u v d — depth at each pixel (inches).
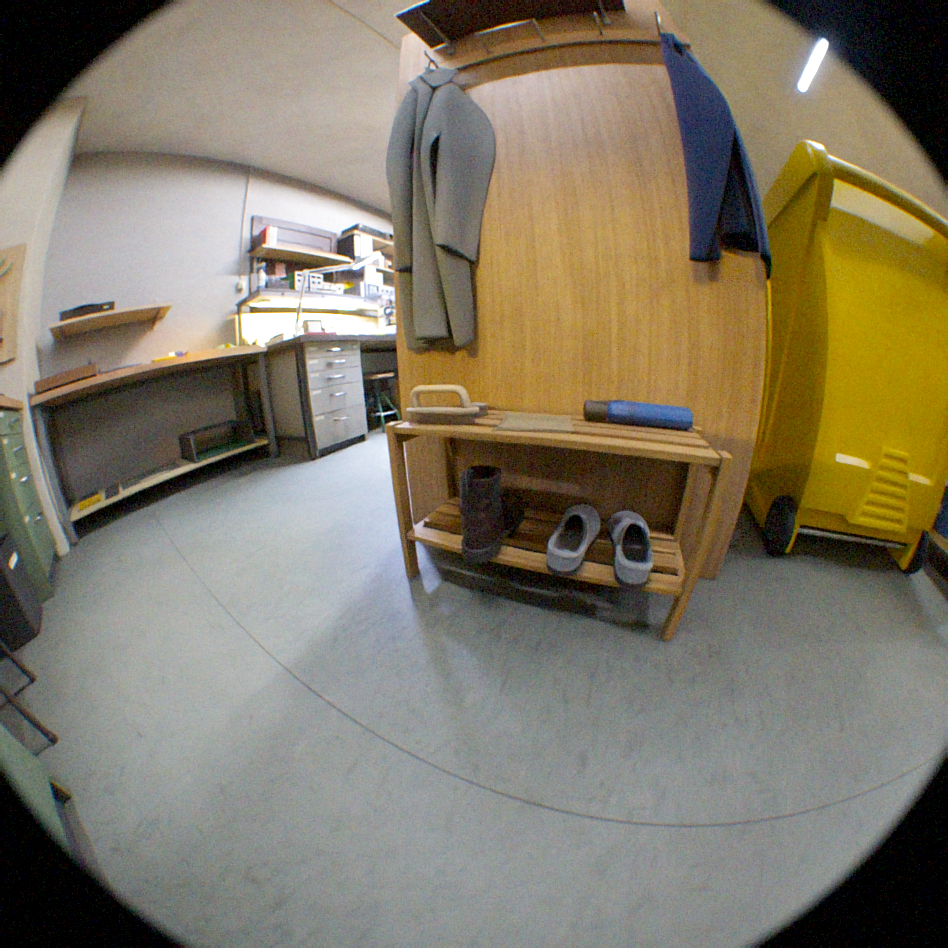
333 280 108.02
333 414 78.08
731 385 21.30
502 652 22.70
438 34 13.21
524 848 8.20
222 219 59.48
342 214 101.95
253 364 84.53
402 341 34.99
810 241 14.47
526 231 24.82
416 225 23.47
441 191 21.69
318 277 84.00
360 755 13.93
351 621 25.93
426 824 9.84
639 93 12.75
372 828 9.21
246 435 76.14
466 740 15.48
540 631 24.55
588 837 8.19
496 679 20.21
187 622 22.05
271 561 34.18
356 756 13.82
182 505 49.35
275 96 30.84
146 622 20.09
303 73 26.18
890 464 13.90
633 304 23.25
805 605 18.94
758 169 43.92
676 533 26.35
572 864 6.74
